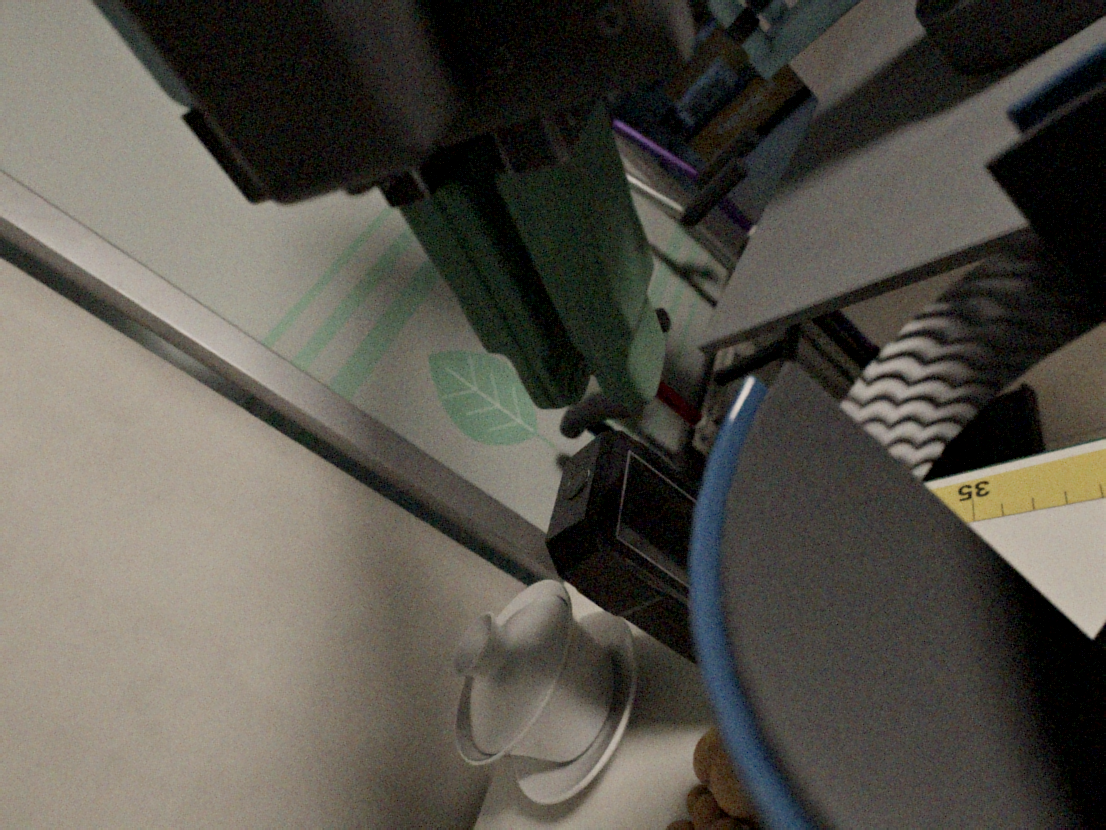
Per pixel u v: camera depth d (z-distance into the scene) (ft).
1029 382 4.009
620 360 0.474
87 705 1.590
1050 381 3.892
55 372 1.799
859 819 0.193
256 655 1.838
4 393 1.715
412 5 0.260
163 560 1.789
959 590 0.381
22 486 1.667
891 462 0.361
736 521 0.294
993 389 0.381
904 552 0.362
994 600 0.396
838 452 0.347
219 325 1.943
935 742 0.308
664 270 3.495
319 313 2.207
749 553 0.290
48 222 1.772
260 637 1.860
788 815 0.175
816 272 1.232
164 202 2.032
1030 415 3.704
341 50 0.233
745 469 0.312
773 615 0.276
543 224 0.390
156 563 1.777
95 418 1.815
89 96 2.013
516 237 0.472
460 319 2.556
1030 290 0.348
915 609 0.357
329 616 1.988
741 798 0.542
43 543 1.651
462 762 2.065
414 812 1.931
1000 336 0.364
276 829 1.721
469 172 0.414
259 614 1.879
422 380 2.352
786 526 0.317
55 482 1.711
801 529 0.322
